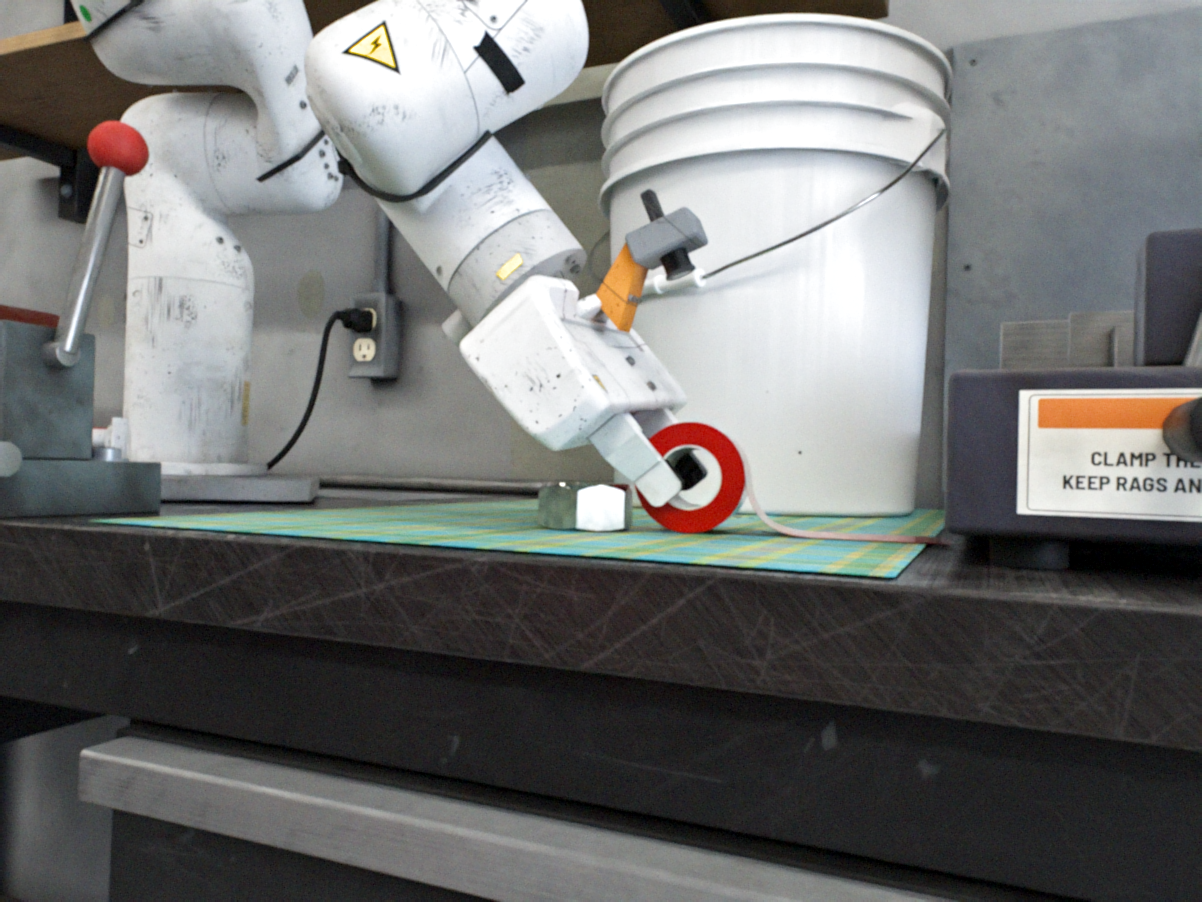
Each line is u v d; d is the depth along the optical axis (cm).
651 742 34.8
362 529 43.1
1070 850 29.1
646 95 72.5
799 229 67.0
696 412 69.5
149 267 71.1
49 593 43.4
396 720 39.5
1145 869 28.3
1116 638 25.8
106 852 140.3
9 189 153.1
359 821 36.7
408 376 120.4
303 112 69.6
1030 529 33.1
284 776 40.2
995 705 27.0
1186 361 31.7
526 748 36.9
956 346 92.8
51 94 118.8
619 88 76.3
